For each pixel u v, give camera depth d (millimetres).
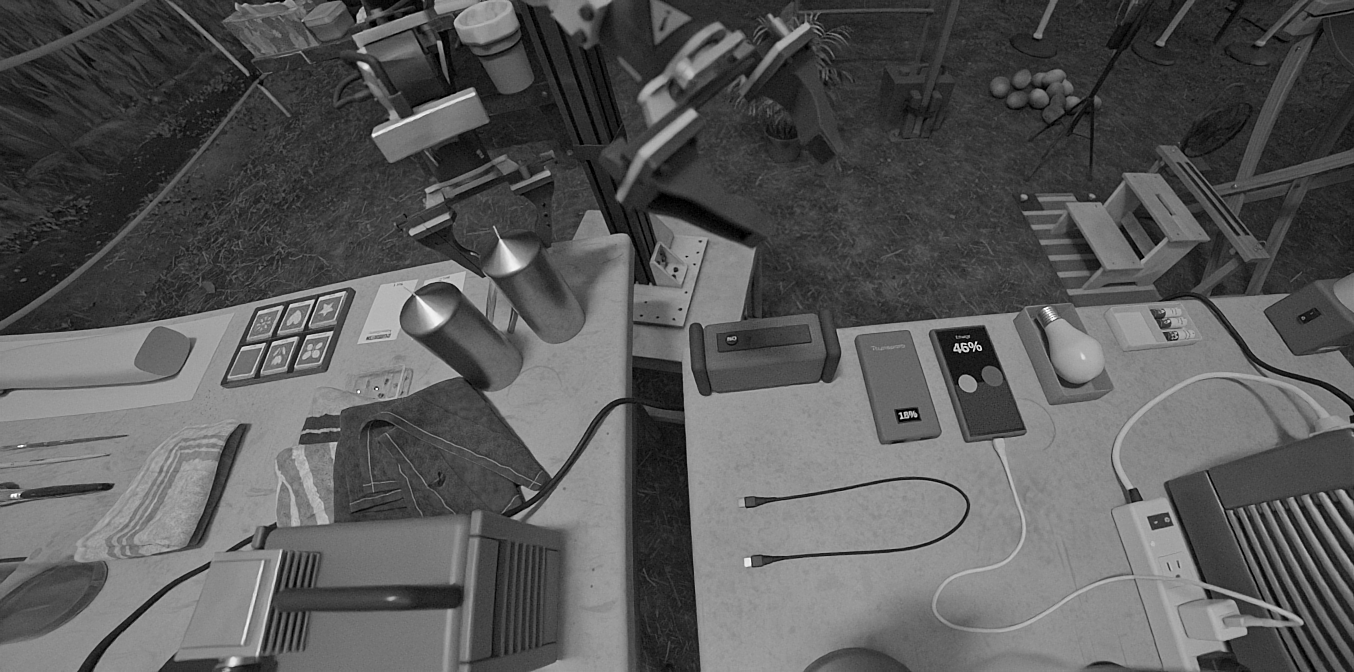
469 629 257
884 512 424
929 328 513
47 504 453
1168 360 485
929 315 1403
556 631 372
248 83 2500
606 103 545
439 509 415
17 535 437
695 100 216
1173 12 2153
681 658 1009
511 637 300
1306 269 1470
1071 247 1519
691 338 439
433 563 275
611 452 461
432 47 383
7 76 2324
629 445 488
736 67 231
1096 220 1392
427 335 380
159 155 2072
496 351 457
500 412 486
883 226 1581
